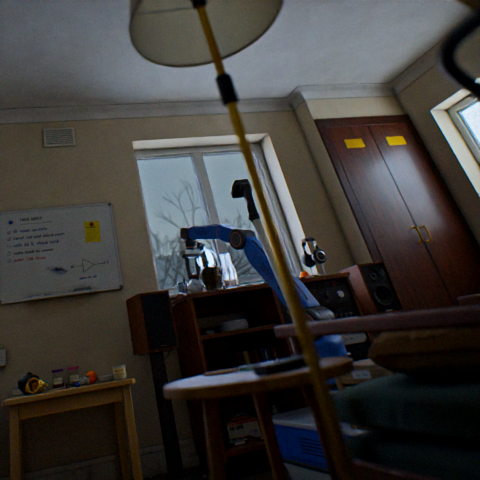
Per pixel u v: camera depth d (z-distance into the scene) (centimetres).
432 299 297.0
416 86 370.1
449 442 93.5
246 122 373.1
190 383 94.9
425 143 364.4
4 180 312.4
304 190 348.3
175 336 243.2
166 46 111.7
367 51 335.5
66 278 284.5
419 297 296.2
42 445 239.6
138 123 355.0
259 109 381.5
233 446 220.2
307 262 290.5
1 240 290.0
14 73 295.0
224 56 110.3
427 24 315.3
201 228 275.7
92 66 300.9
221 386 82.4
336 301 259.4
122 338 273.0
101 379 225.3
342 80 370.1
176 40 113.4
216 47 91.8
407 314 85.1
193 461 245.8
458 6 301.6
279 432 177.8
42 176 318.6
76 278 285.5
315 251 282.2
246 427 241.6
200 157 369.1
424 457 90.8
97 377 234.1
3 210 301.5
